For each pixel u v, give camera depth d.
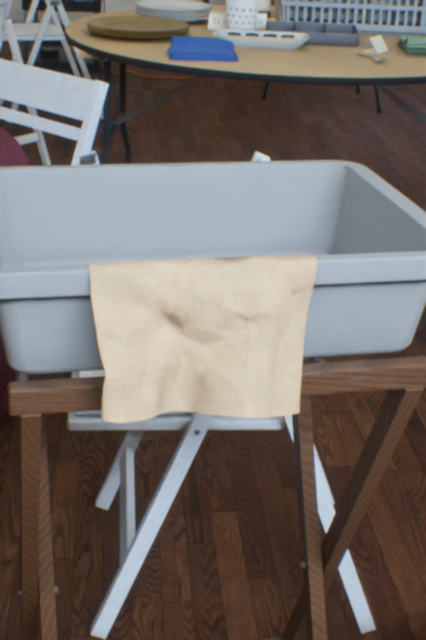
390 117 6.043
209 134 5.508
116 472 2.289
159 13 3.706
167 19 3.610
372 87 6.833
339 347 1.196
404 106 3.703
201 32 3.608
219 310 1.090
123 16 3.628
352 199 1.437
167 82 6.726
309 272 1.108
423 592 2.103
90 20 3.514
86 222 1.423
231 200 1.459
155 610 2.022
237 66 3.045
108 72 3.532
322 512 1.871
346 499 1.397
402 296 1.177
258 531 2.273
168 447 2.581
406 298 1.179
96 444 2.581
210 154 5.138
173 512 2.326
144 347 1.078
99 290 1.061
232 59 3.114
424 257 1.137
